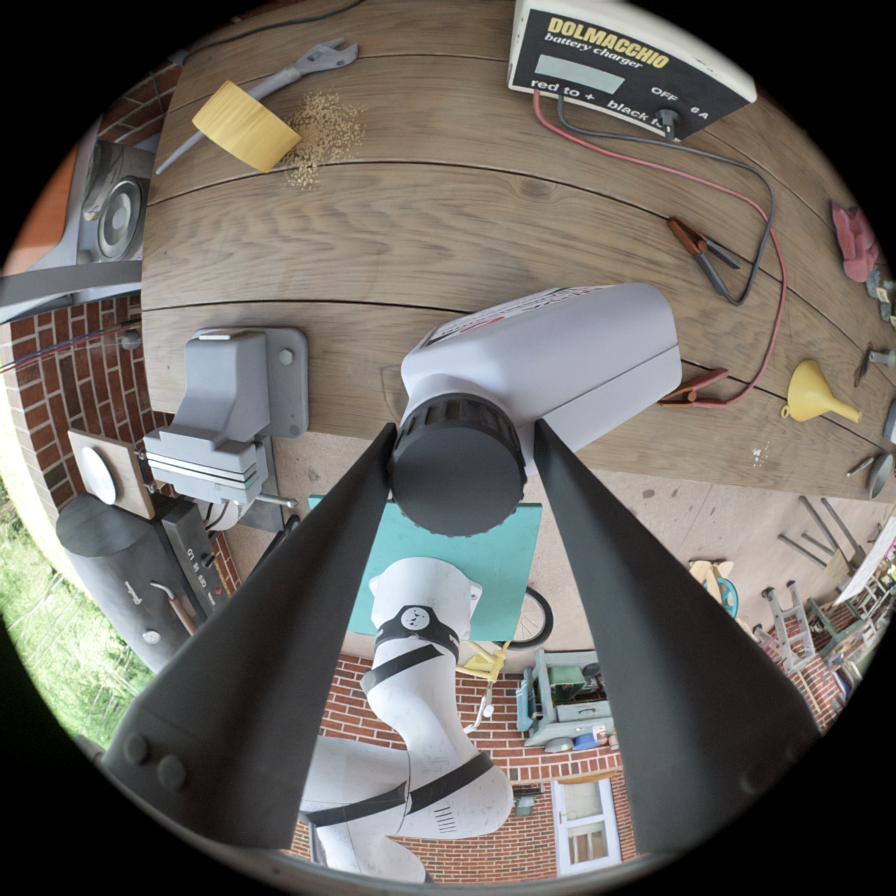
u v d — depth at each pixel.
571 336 0.111
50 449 0.529
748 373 0.312
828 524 1.484
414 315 0.319
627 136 0.212
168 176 0.234
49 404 0.511
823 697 0.994
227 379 0.278
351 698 1.769
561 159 0.239
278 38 0.154
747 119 0.157
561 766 1.380
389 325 0.324
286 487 1.482
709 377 0.308
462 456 0.088
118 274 0.267
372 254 0.294
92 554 0.443
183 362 0.346
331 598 0.054
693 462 0.370
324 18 0.145
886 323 0.213
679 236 0.253
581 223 0.268
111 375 0.779
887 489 0.367
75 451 0.543
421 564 0.482
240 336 0.289
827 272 0.224
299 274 0.303
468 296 0.309
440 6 0.144
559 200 0.260
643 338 0.118
